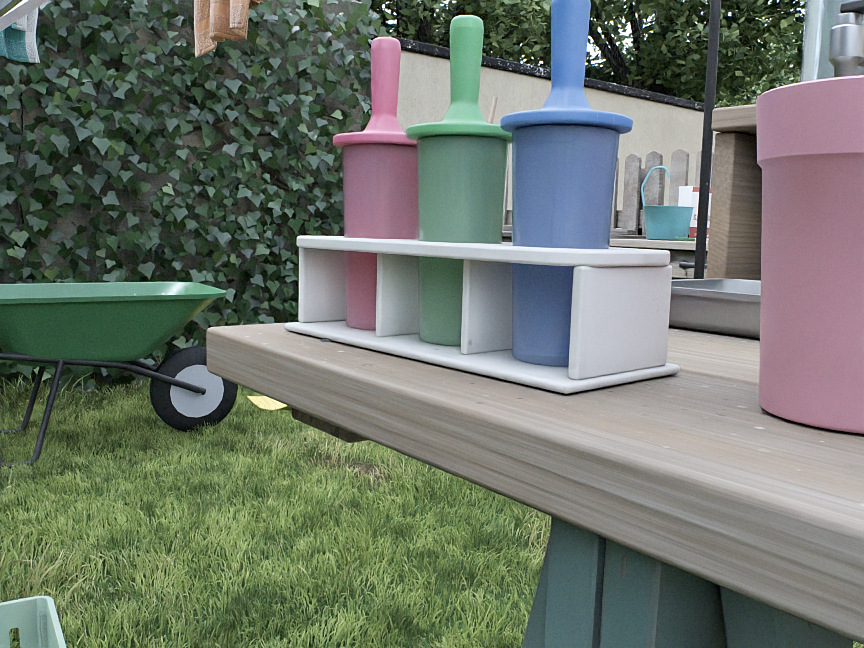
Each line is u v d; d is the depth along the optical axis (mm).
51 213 3553
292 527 2057
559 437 229
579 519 223
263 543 1964
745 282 593
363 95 4666
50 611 1139
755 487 185
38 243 3574
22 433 2903
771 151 247
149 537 1986
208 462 2604
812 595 170
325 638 1519
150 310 2684
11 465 2529
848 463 206
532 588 1780
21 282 3536
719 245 624
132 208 3903
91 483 2377
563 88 314
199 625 1581
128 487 2370
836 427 237
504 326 352
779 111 241
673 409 265
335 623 1631
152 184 3951
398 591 1769
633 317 306
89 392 3662
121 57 3721
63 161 3660
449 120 358
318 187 4550
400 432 292
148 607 1644
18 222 3573
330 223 4511
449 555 1981
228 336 414
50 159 3592
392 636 1561
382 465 2728
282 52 4186
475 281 337
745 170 623
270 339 398
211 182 4096
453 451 267
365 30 4482
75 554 1875
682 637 244
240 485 2409
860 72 524
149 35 3846
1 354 2499
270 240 4246
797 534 172
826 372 237
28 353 2547
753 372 342
